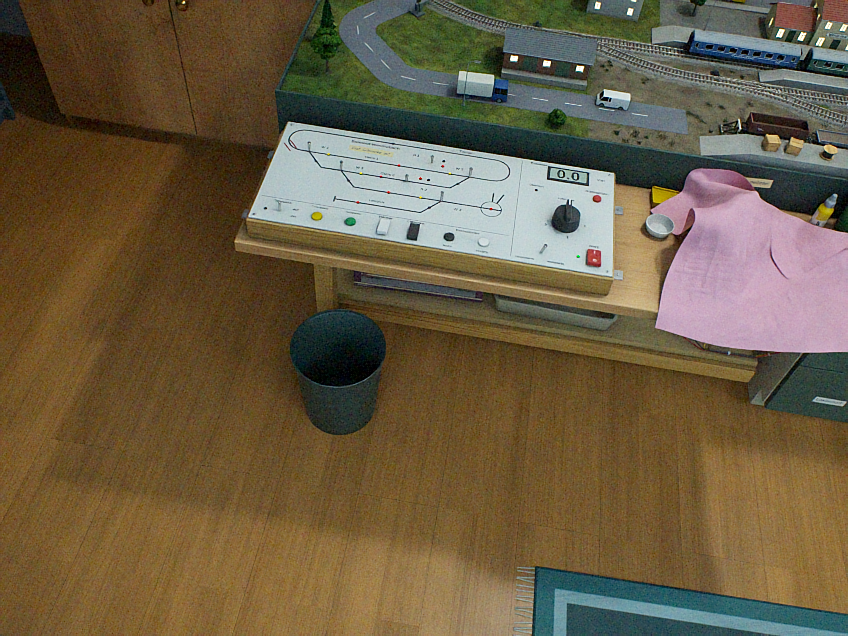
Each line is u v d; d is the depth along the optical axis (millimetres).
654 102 1447
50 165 2425
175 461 1847
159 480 1815
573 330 1945
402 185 1315
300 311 2145
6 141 2477
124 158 2467
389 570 1724
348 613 1662
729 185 1335
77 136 2514
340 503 1812
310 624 1642
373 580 1708
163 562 1700
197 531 1748
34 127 2526
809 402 1918
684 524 1840
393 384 2021
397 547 1757
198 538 1738
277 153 1342
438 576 1724
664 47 1549
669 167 1378
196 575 1688
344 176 1318
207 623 1629
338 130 1390
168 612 1637
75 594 1646
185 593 1663
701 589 1747
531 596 1711
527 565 1753
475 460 1904
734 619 1706
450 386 2030
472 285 1263
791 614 1722
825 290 1290
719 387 2087
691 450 1963
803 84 1495
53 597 1640
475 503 1835
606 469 1914
